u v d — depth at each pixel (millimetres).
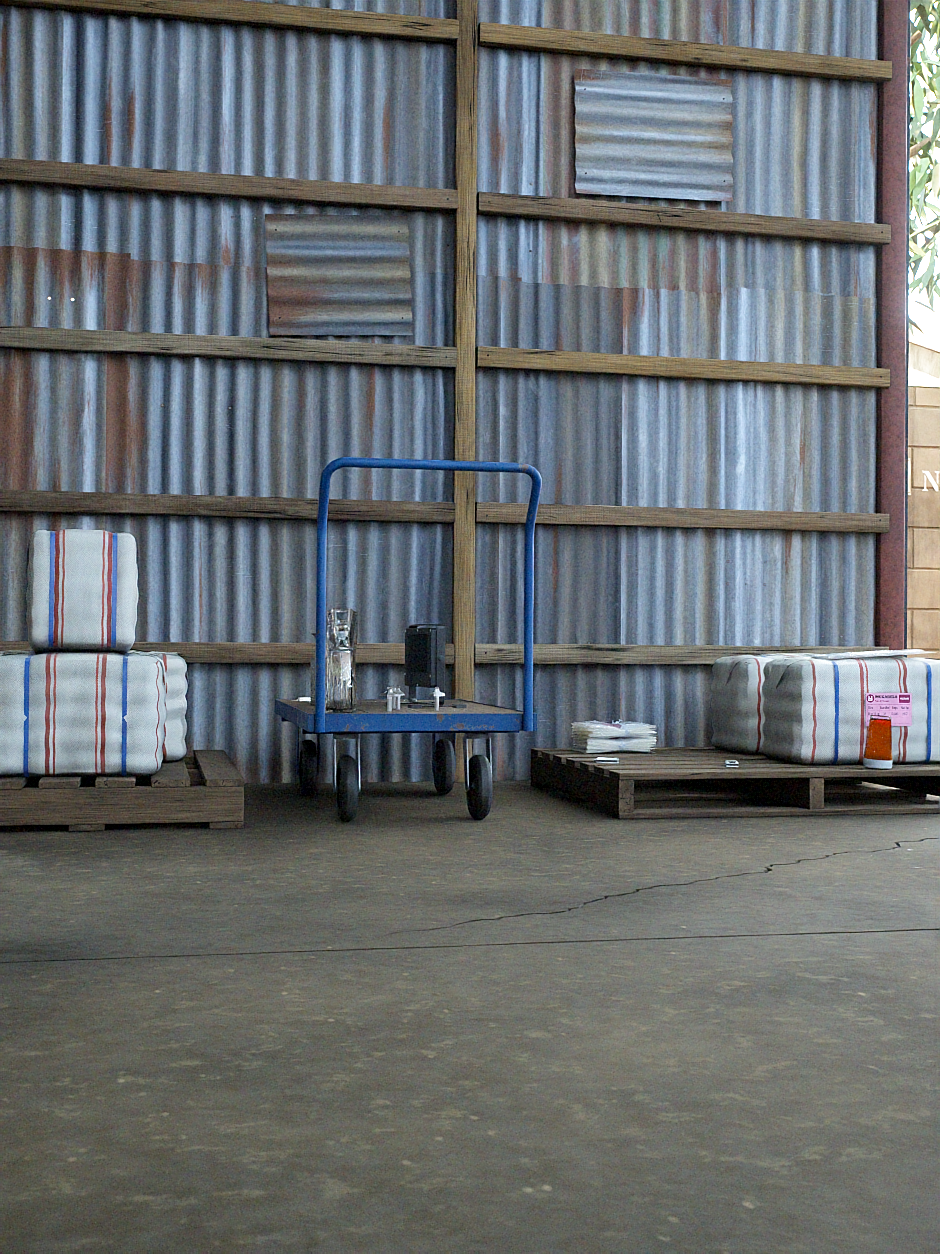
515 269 5443
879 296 5716
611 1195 1345
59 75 5103
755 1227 1274
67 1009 2007
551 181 5478
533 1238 1247
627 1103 1615
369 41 5333
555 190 5476
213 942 2460
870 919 2715
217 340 5148
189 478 5187
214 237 5220
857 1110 1597
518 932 2566
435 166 5383
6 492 4999
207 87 5211
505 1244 1234
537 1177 1389
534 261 5461
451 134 5403
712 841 3776
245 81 5229
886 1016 2004
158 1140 1484
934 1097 1646
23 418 5080
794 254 5665
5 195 5076
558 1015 1995
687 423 5570
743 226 5558
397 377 5334
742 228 5557
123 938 2487
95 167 5068
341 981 2185
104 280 5125
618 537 5505
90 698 3959
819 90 5692
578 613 5471
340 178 5317
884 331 5698
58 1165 1411
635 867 3325
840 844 3739
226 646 5147
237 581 5212
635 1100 1626
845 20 5726
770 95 5651
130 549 4087
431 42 5387
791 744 4594
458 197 5330
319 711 3941
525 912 2758
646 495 5534
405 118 5362
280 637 5242
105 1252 1211
